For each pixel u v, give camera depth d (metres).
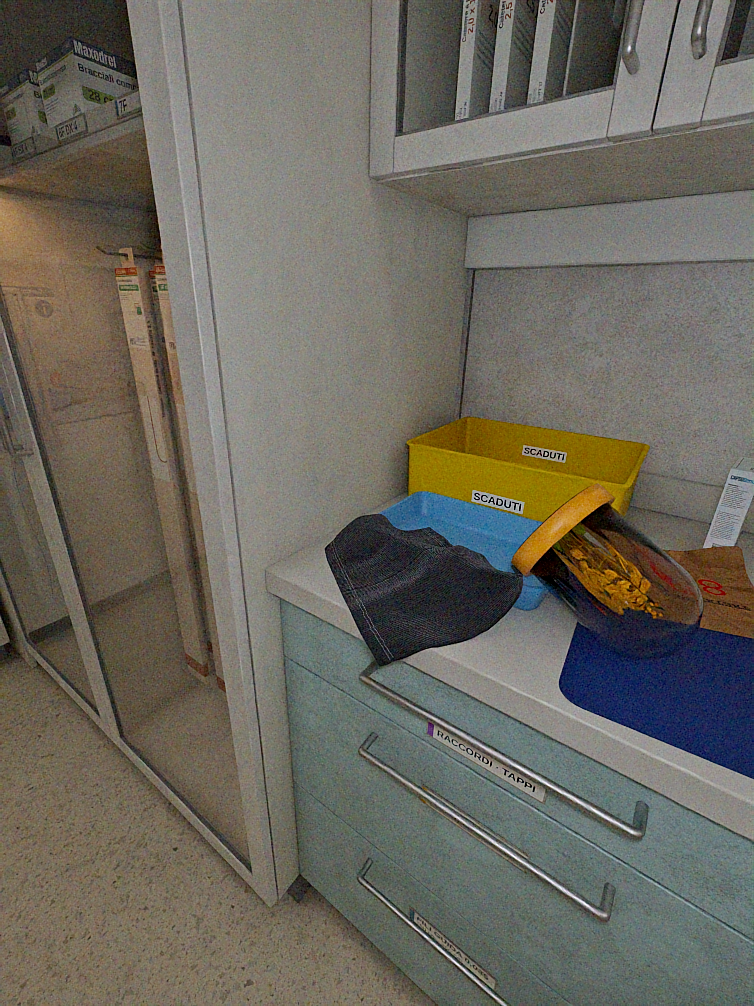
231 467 0.573
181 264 0.475
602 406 0.894
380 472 0.858
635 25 0.406
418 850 0.697
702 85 0.419
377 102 0.597
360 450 0.787
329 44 0.532
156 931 0.984
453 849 0.644
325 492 0.737
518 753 0.517
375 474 0.846
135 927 0.990
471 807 0.594
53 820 1.190
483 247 0.883
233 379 0.540
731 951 0.437
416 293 0.806
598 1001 0.567
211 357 0.512
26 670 1.669
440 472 0.806
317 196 0.574
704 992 0.470
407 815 0.685
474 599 0.561
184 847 1.137
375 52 0.579
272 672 0.743
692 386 0.800
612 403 0.882
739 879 0.410
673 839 0.436
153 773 1.153
